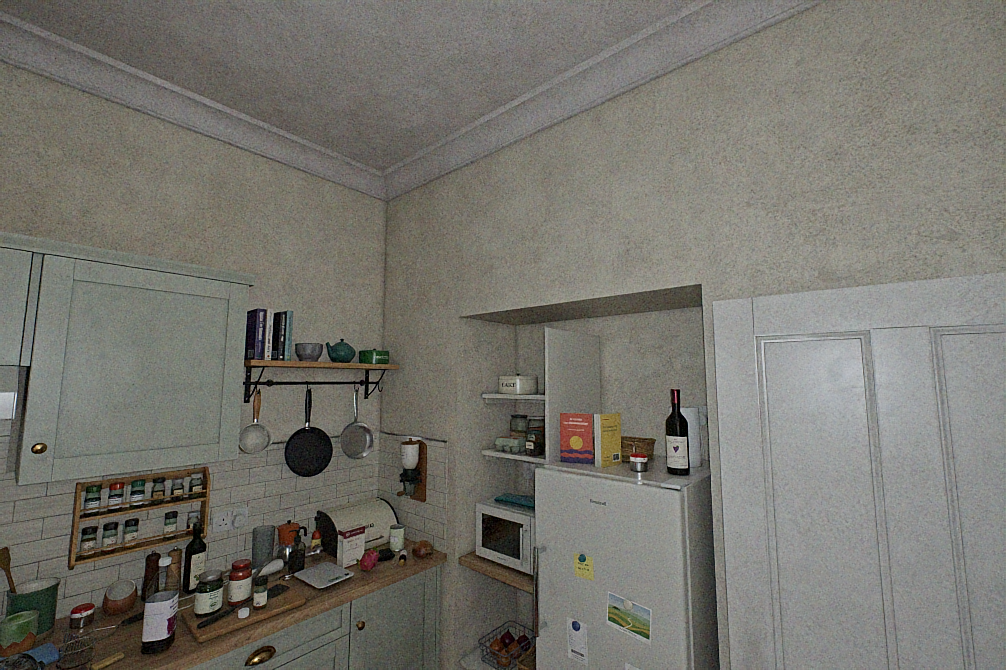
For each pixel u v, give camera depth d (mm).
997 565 925
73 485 1623
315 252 2403
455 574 2125
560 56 1681
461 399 2235
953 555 960
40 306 1367
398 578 1950
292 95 1914
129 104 1818
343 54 1673
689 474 1538
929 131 1133
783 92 1361
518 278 2010
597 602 1453
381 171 2609
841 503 1091
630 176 1681
